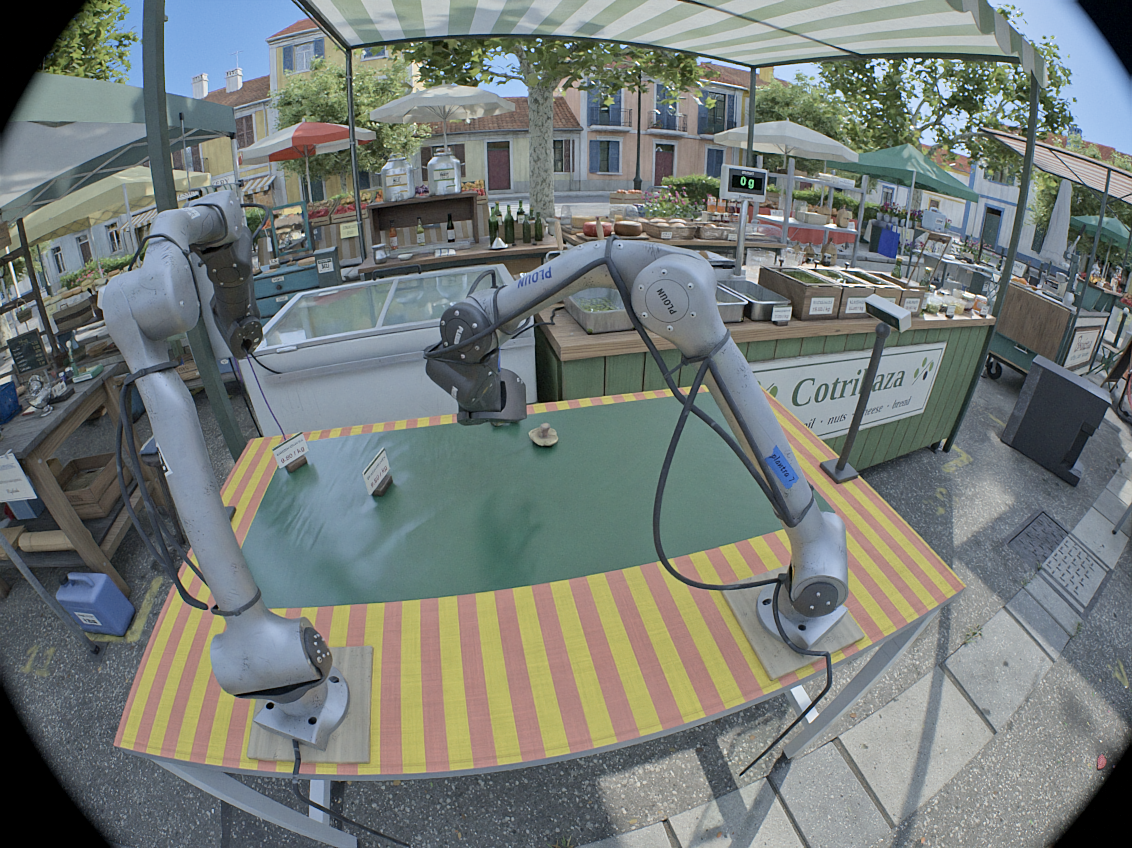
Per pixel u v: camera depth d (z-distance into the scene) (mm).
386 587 561
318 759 332
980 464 2009
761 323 1307
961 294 1825
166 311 252
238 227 426
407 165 2551
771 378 1391
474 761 366
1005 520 1602
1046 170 2791
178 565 1384
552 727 406
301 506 688
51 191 1865
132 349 245
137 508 1380
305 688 339
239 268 464
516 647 496
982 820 584
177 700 346
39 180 1705
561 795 880
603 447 859
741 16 1759
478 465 808
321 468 783
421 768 352
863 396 687
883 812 721
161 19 446
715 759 950
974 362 1827
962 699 940
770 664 452
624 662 479
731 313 1277
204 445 303
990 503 1721
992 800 621
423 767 354
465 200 3010
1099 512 1514
